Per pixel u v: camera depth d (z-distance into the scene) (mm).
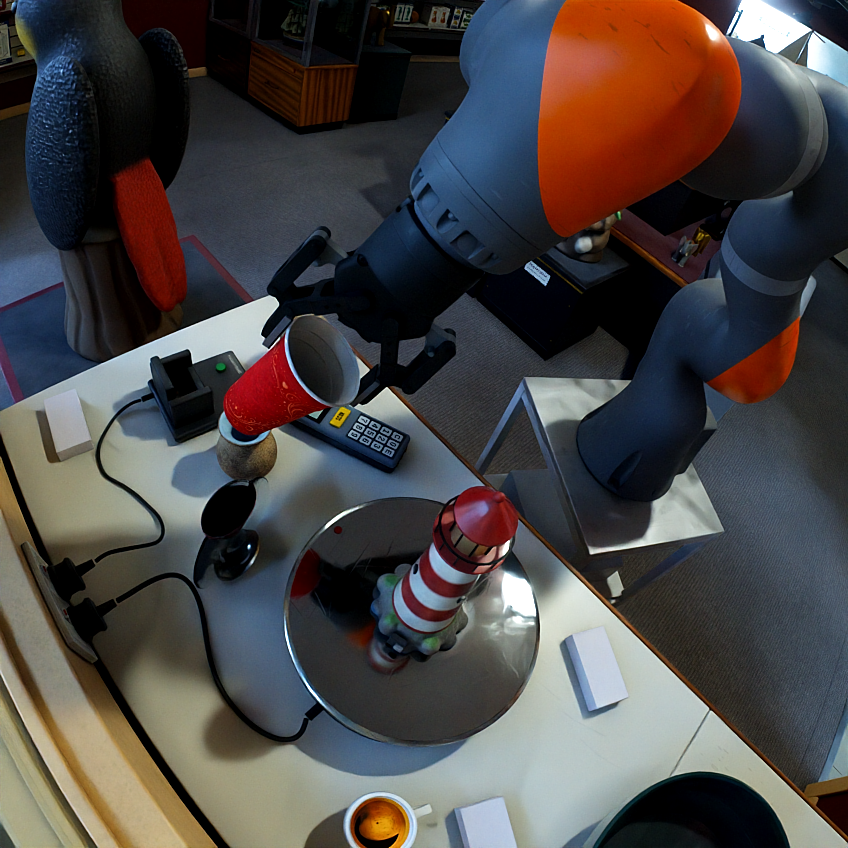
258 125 3019
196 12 3033
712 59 206
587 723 543
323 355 450
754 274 607
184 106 708
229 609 534
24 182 2161
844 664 1560
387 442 693
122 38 568
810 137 314
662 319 870
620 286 2189
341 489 667
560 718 541
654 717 561
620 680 565
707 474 2011
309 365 457
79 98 530
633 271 2186
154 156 783
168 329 985
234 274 2061
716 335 763
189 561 555
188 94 697
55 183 620
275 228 2328
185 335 760
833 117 391
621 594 1322
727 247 636
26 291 1728
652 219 2288
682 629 1533
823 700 1447
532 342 2196
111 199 741
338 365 448
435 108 3909
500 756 501
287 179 2641
